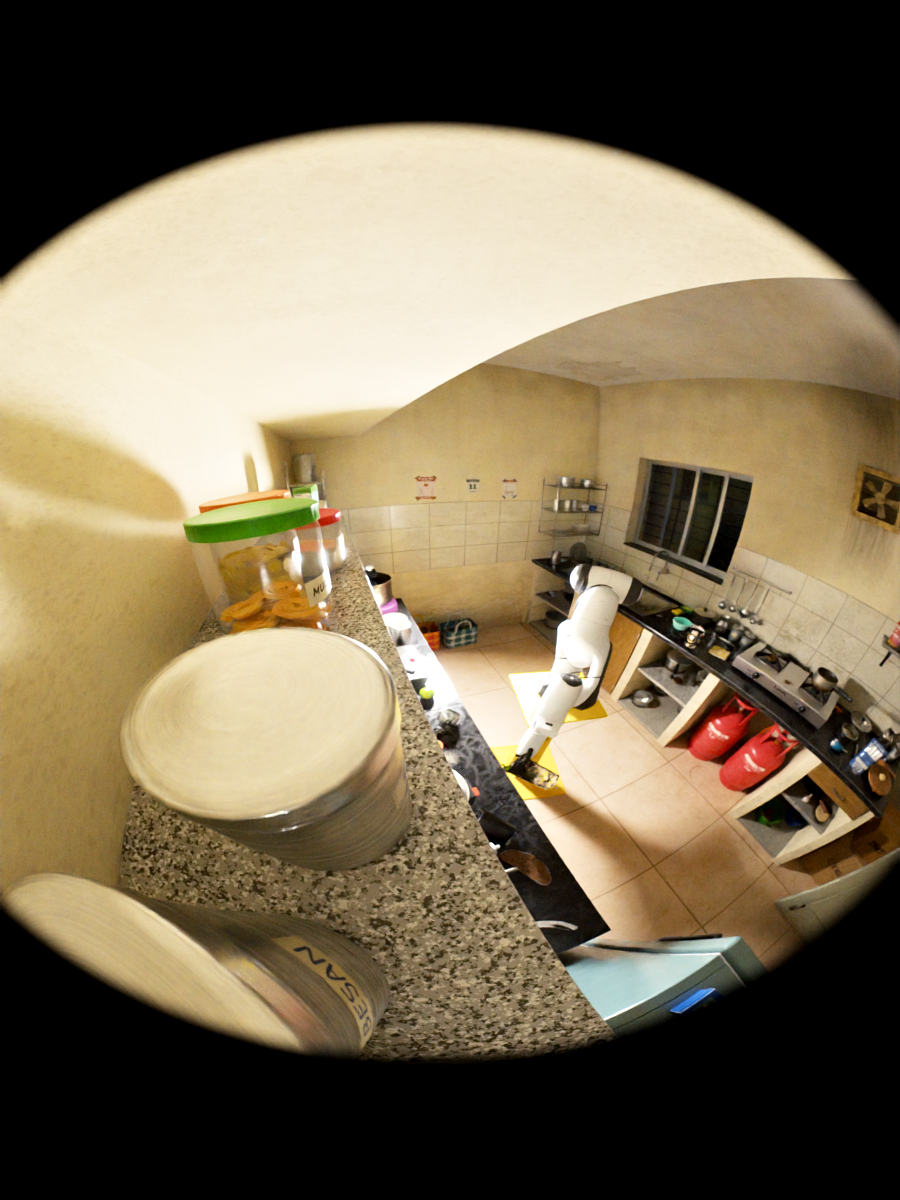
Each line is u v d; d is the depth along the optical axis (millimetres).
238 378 385
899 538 458
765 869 537
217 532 213
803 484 982
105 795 126
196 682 114
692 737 1610
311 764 84
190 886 95
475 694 2372
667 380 1565
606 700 2207
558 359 1639
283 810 69
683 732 1696
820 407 650
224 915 50
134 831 122
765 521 1307
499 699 2310
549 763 1709
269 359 326
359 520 2339
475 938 85
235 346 251
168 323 143
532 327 250
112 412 189
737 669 1302
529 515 2713
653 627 1783
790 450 979
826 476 817
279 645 144
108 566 218
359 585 547
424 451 2197
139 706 97
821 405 636
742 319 449
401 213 61
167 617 325
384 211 58
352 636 398
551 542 2932
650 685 2249
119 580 235
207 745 84
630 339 1054
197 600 423
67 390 113
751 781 1077
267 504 282
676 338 871
